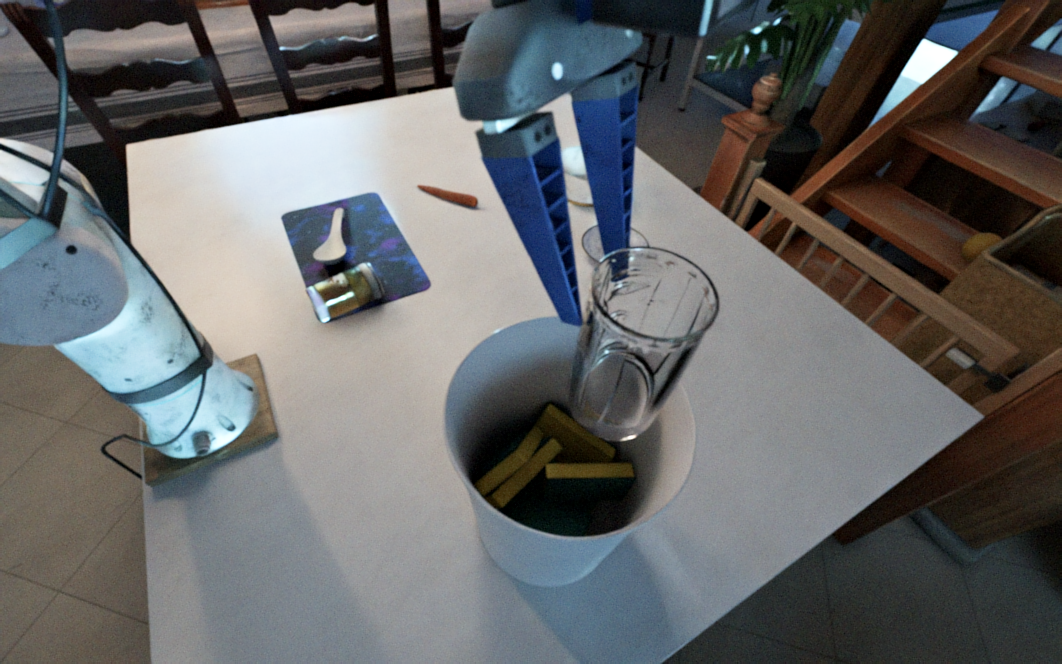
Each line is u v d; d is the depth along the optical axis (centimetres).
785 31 147.7
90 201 43.8
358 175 121.7
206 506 66.8
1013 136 181.0
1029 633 126.1
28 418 150.8
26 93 148.8
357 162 125.6
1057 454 108.3
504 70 18.9
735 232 114.3
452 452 42.5
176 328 58.7
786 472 74.7
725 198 129.8
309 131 134.6
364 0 161.7
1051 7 145.2
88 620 117.2
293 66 166.8
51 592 120.6
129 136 159.6
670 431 49.3
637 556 65.4
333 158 126.2
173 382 60.2
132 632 116.1
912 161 186.5
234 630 57.6
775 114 168.7
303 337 87.0
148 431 70.4
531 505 58.9
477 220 112.2
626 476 57.8
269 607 59.3
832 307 99.3
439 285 97.5
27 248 37.2
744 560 65.8
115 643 114.5
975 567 136.3
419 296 95.2
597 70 22.3
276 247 102.4
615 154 27.8
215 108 177.1
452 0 202.6
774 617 125.4
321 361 83.8
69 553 126.6
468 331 90.0
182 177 117.2
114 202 223.3
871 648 122.0
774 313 97.3
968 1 214.3
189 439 67.9
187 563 62.0
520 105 19.5
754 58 152.2
